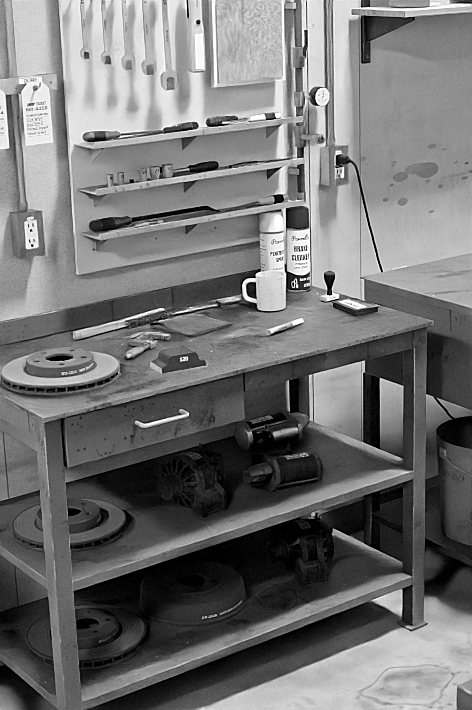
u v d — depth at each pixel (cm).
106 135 354.4
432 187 434.4
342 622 391.9
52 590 315.2
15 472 368.7
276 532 390.7
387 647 377.5
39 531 337.3
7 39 338.6
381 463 379.1
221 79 371.3
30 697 358.4
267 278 372.4
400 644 378.8
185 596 362.1
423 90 423.4
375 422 413.8
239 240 391.3
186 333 355.8
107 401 308.7
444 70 426.6
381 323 361.5
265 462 361.9
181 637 353.5
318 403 426.3
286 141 397.1
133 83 360.2
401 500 429.7
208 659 345.3
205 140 377.2
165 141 369.8
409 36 415.4
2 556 372.0
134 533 340.3
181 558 397.9
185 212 374.8
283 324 358.0
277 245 387.1
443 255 443.7
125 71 358.0
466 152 439.7
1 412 320.5
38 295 361.0
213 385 326.2
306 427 408.0
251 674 366.2
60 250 361.9
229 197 386.0
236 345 346.7
